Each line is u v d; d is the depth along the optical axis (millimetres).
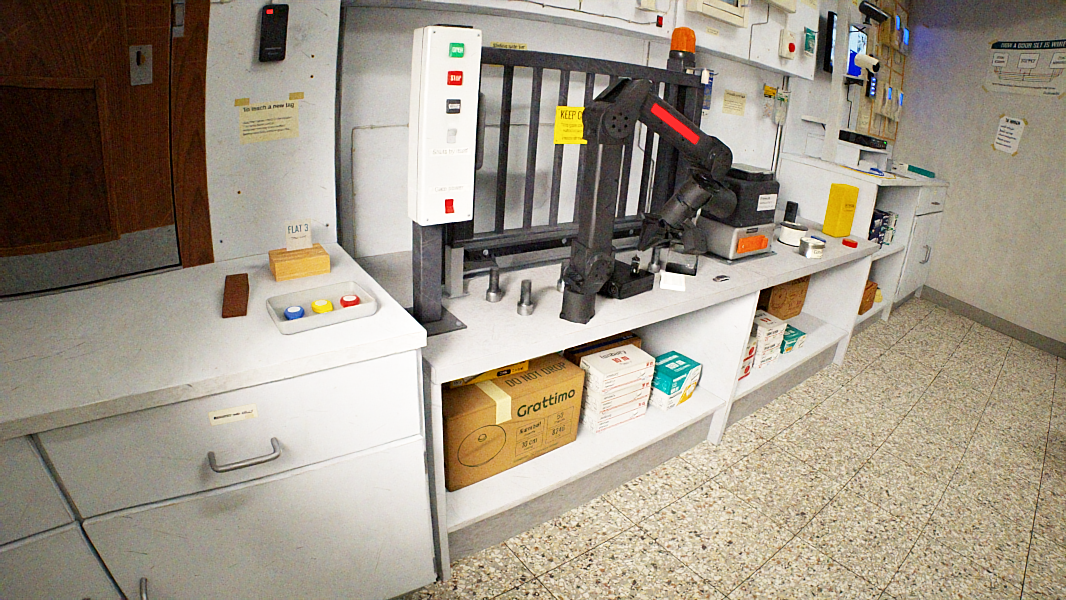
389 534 820
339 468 718
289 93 882
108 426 483
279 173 930
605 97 924
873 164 2024
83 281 726
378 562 826
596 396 1295
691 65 1410
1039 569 994
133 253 783
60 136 630
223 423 591
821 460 1494
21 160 607
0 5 546
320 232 1025
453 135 776
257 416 620
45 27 576
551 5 1160
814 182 2097
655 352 1712
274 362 609
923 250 2662
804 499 1330
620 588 1056
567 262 1120
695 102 1401
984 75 2371
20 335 559
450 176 800
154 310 693
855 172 1931
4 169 599
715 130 1862
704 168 1015
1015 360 2206
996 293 2575
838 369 2059
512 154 1399
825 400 1827
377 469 761
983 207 2566
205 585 622
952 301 2841
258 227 940
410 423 777
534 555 1135
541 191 1499
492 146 1354
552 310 1048
